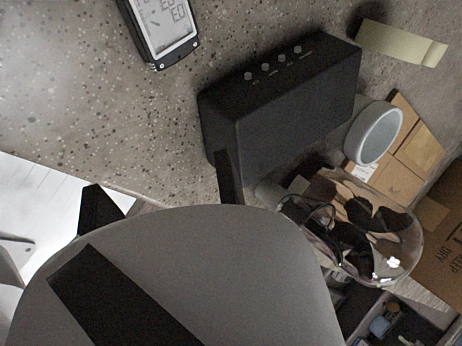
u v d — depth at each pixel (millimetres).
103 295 76
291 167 400
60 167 238
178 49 233
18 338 86
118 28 217
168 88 257
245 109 257
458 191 707
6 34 188
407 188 631
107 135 246
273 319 76
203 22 248
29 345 82
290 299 80
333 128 330
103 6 207
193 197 327
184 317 74
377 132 416
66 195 465
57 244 493
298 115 289
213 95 269
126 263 83
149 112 257
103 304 74
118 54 224
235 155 273
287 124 286
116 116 243
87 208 116
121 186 273
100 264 83
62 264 91
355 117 373
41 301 87
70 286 82
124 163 265
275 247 88
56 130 224
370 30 326
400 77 446
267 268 83
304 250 93
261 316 76
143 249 84
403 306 3251
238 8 260
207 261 81
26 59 197
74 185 465
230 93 270
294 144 305
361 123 368
